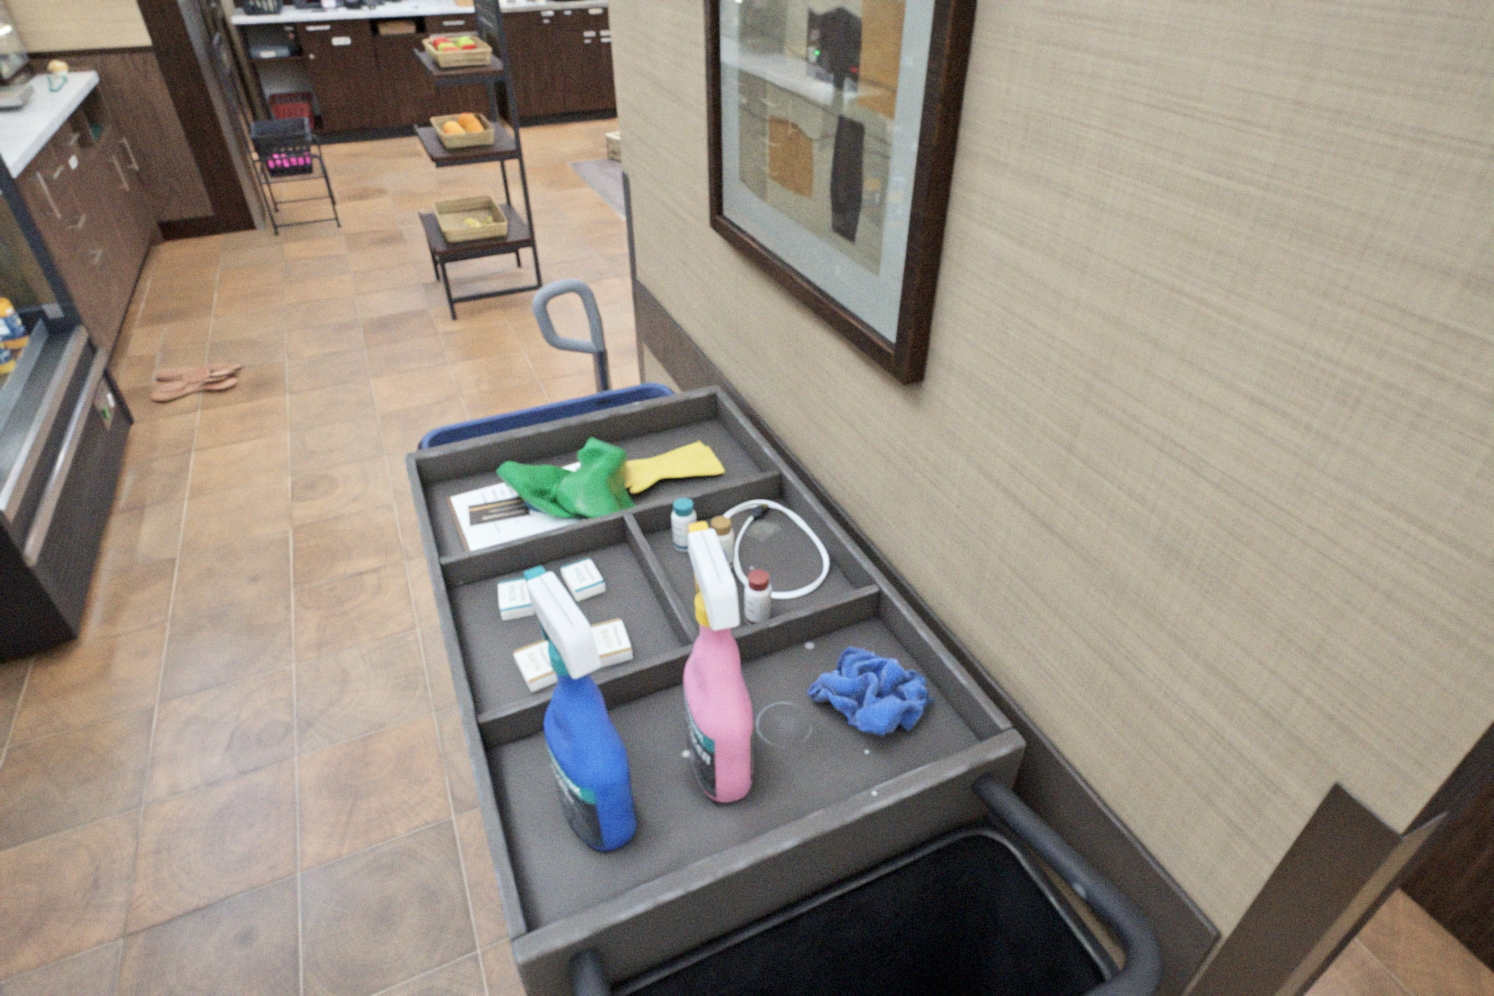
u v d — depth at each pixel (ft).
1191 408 1.989
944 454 2.993
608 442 4.396
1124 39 1.911
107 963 5.363
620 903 2.259
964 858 2.806
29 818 6.185
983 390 2.698
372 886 5.776
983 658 3.086
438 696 7.113
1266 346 1.778
